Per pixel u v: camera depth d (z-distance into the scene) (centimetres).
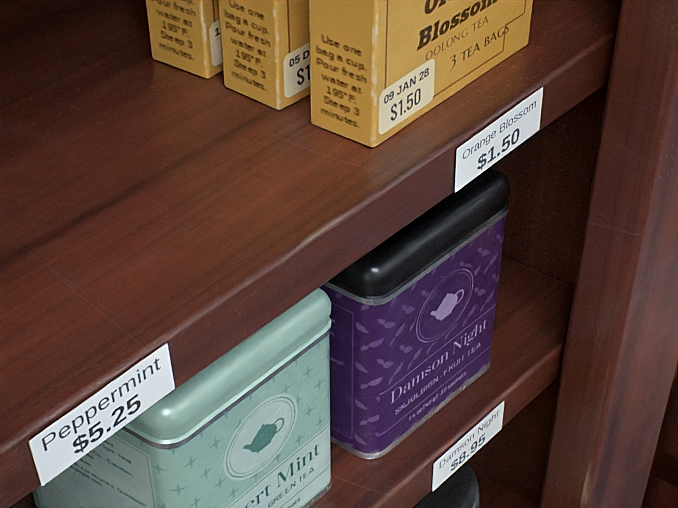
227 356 36.8
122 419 30.6
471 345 46.9
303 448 41.9
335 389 44.3
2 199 34.6
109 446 38.0
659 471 65.9
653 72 40.0
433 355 45.0
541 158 49.9
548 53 39.9
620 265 45.3
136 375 30.2
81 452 30.1
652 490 67.0
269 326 37.7
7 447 28.2
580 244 51.2
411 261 40.6
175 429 35.7
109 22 41.4
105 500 40.3
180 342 31.1
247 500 40.7
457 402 47.8
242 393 37.4
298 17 36.2
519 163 50.7
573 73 39.9
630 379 50.4
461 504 48.0
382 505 44.4
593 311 47.3
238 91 38.2
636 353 49.4
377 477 45.1
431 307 43.2
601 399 49.7
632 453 55.3
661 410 55.5
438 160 36.2
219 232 33.5
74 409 29.1
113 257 32.8
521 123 38.7
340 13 34.0
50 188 34.9
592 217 44.8
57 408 29.0
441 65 36.9
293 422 40.6
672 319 50.8
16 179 35.2
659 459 65.4
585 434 51.4
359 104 35.5
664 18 38.7
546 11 41.8
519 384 48.6
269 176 35.3
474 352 47.4
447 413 47.4
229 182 35.1
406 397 45.0
